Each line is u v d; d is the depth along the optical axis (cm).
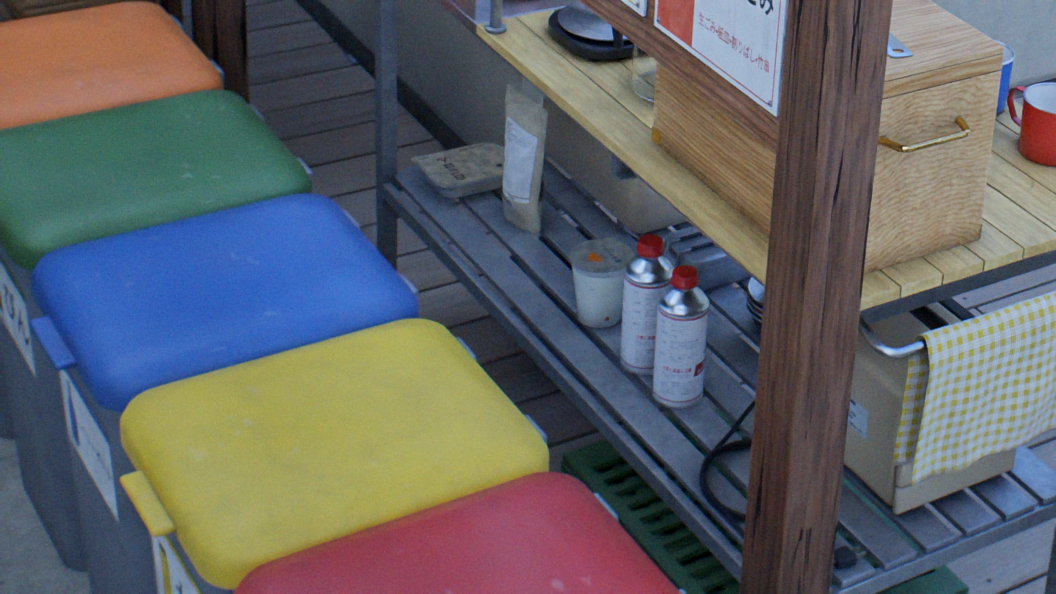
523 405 321.0
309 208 262.8
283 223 258.6
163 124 279.3
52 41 299.1
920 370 228.7
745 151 231.8
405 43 403.1
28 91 284.5
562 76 263.7
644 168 243.3
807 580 207.3
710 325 293.2
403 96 407.3
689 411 273.5
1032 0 431.0
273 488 210.7
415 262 356.5
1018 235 237.0
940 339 224.8
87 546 261.1
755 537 207.1
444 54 388.1
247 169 270.5
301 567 200.3
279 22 439.7
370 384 228.8
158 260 248.0
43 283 244.0
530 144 306.9
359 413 223.7
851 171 188.1
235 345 235.0
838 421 200.6
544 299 295.3
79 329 235.5
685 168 244.2
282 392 225.9
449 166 322.6
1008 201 244.3
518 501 212.6
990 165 252.3
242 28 332.7
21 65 291.2
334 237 256.9
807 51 183.3
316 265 250.3
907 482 254.4
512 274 300.7
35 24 303.8
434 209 315.7
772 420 200.1
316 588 197.5
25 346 266.9
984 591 290.7
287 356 233.1
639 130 252.0
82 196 260.0
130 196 261.3
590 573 203.2
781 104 188.5
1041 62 440.5
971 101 225.3
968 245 233.7
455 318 341.6
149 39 302.8
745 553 209.5
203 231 255.1
